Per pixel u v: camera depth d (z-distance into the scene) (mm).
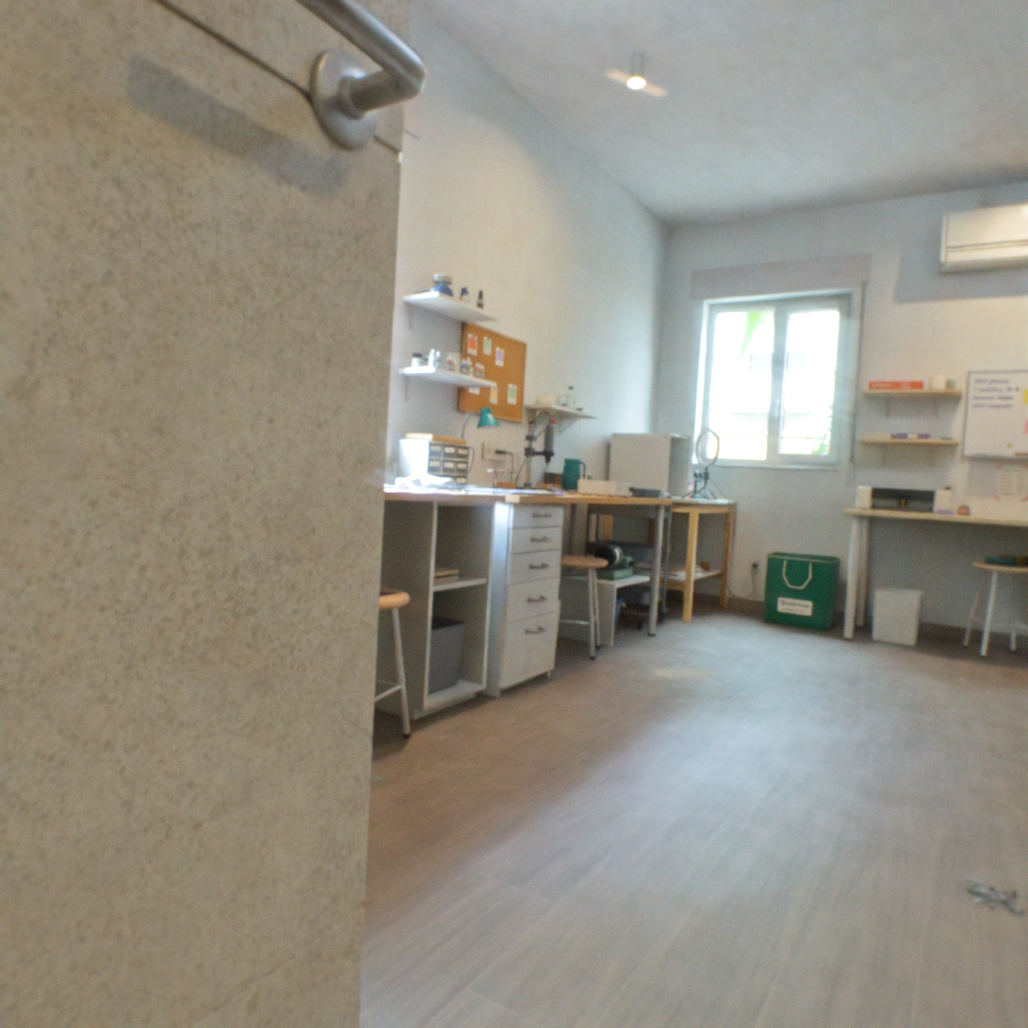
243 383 378
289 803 427
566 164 4072
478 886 1449
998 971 1259
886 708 2860
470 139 3323
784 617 4581
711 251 5245
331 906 464
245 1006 408
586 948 1272
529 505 2786
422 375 3044
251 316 380
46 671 303
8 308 281
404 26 465
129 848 340
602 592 3731
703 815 1826
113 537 324
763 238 5049
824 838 1734
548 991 1157
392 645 2462
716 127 3846
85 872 323
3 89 273
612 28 3057
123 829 337
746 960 1261
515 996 1141
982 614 4365
